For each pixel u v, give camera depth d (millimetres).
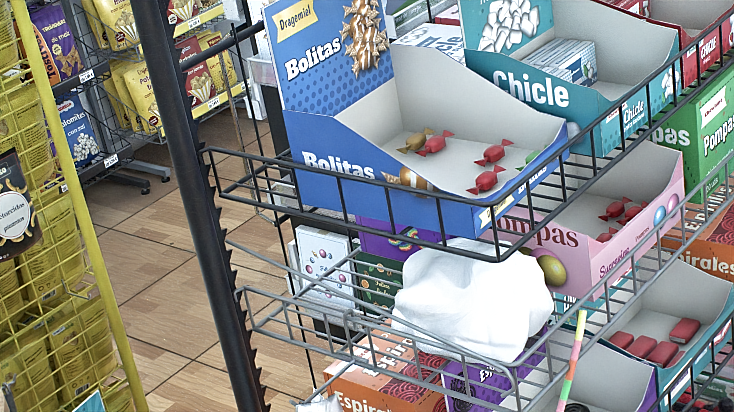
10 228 2188
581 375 1431
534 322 1202
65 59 4290
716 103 1390
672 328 1553
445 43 1384
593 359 1408
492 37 1267
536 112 1197
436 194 1060
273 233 4114
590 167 1174
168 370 3480
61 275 2425
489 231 1315
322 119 1132
